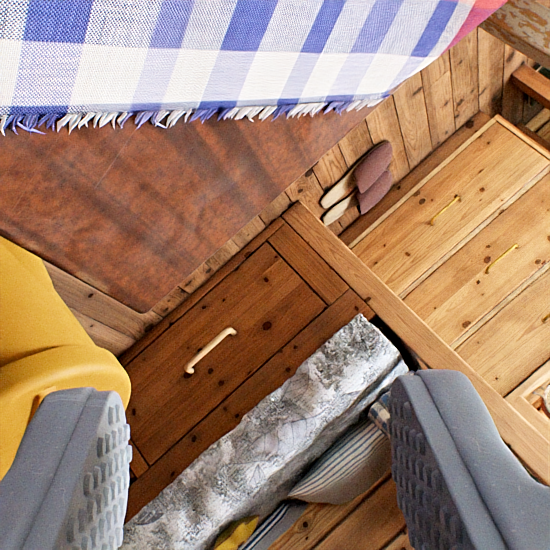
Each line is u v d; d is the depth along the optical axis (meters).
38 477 0.093
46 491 0.091
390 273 2.191
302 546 2.403
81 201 0.270
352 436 1.958
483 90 2.228
